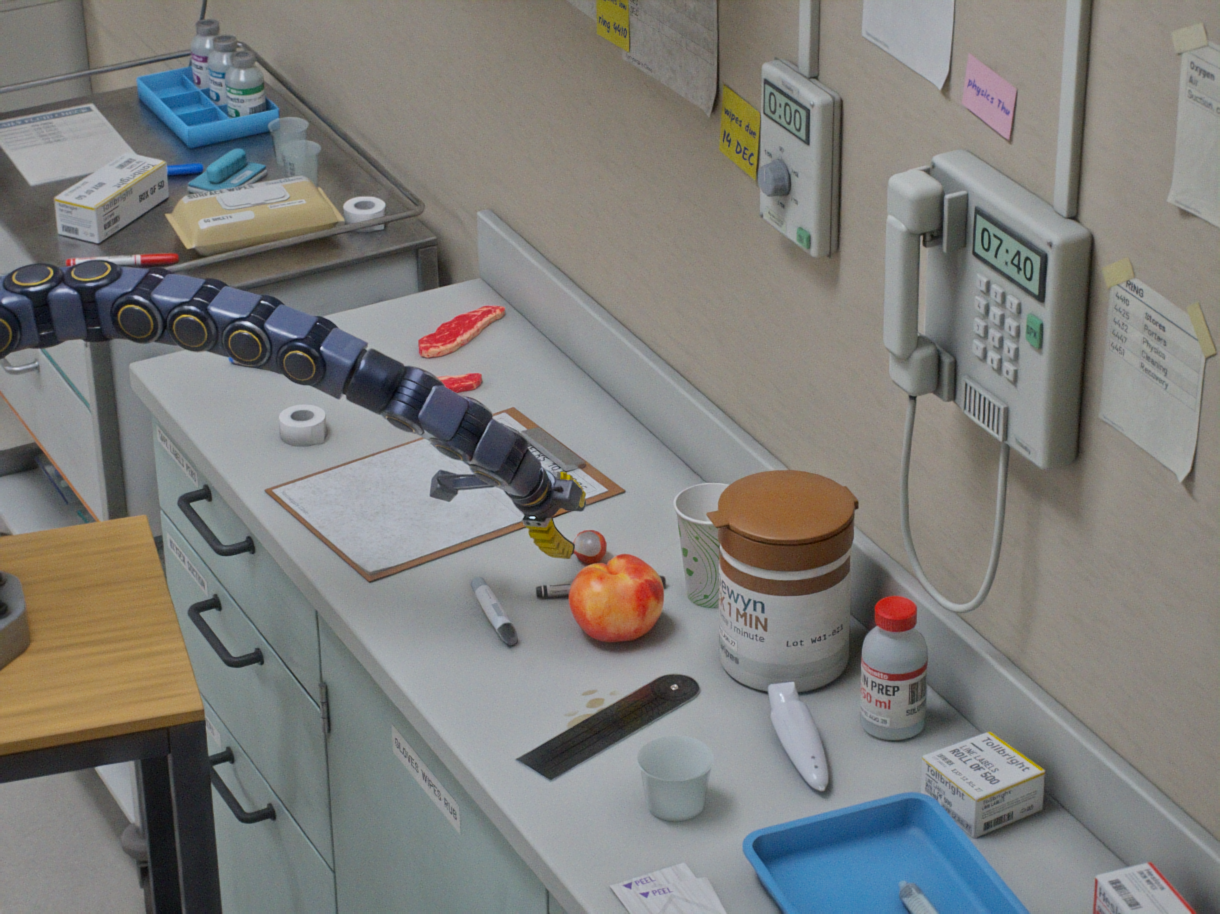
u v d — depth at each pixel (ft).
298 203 12.933
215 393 12.025
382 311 12.584
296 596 11.200
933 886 9.349
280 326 10.043
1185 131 8.370
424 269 13.055
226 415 11.877
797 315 10.579
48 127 13.983
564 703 10.209
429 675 10.361
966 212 9.192
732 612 10.165
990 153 9.255
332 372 10.037
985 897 9.247
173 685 10.478
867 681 9.936
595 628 10.391
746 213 10.728
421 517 11.189
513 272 12.493
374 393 10.022
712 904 9.277
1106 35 8.590
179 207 12.992
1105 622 9.328
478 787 9.880
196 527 11.631
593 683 10.305
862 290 10.139
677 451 11.534
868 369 10.232
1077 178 8.865
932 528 10.114
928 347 9.417
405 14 13.010
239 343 10.053
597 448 11.620
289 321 10.074
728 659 10.277
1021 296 9.044
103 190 13.046
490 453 10.149
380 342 12.359
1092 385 9.074
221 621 12.114
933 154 9.543
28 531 14.433
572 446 11.635
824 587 10.052
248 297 10.132
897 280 9.285
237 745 12.338
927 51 9.422
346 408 11.909
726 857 9.502
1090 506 9.243
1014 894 9.150
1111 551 9.202
